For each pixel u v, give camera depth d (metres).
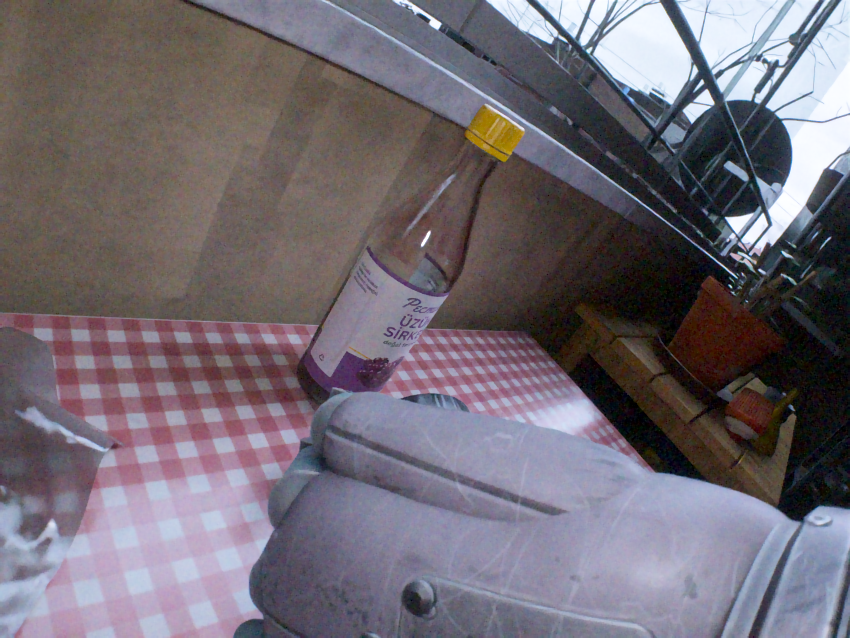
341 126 0.341
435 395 0.297
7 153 0.218
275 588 0.090
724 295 0.692
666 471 2.193
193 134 0.282
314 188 0.366
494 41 0.459
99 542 0.193
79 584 0.173
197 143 0.287
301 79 0.298
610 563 0.063
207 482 0.255
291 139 0.325
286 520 0.094
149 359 0.296
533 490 0.076
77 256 0.286
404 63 0.299
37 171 0.235
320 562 0.084
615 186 0.561
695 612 0.056
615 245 0.749
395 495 0.087
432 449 0.085
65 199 0.257
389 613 0.075
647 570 0.061
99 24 0.206
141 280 0.329
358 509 0.086
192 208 0.316
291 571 0.088
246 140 0.306
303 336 0.410
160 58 0.238
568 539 0.068
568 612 0.062
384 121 0.358
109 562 0.189
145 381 0.281
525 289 0.677
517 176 0.494
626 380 0.741
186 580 0.205
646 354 0.753
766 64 0.795
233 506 0.253
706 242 1.296
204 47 0.249
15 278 0.265
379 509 0.085
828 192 1.584
